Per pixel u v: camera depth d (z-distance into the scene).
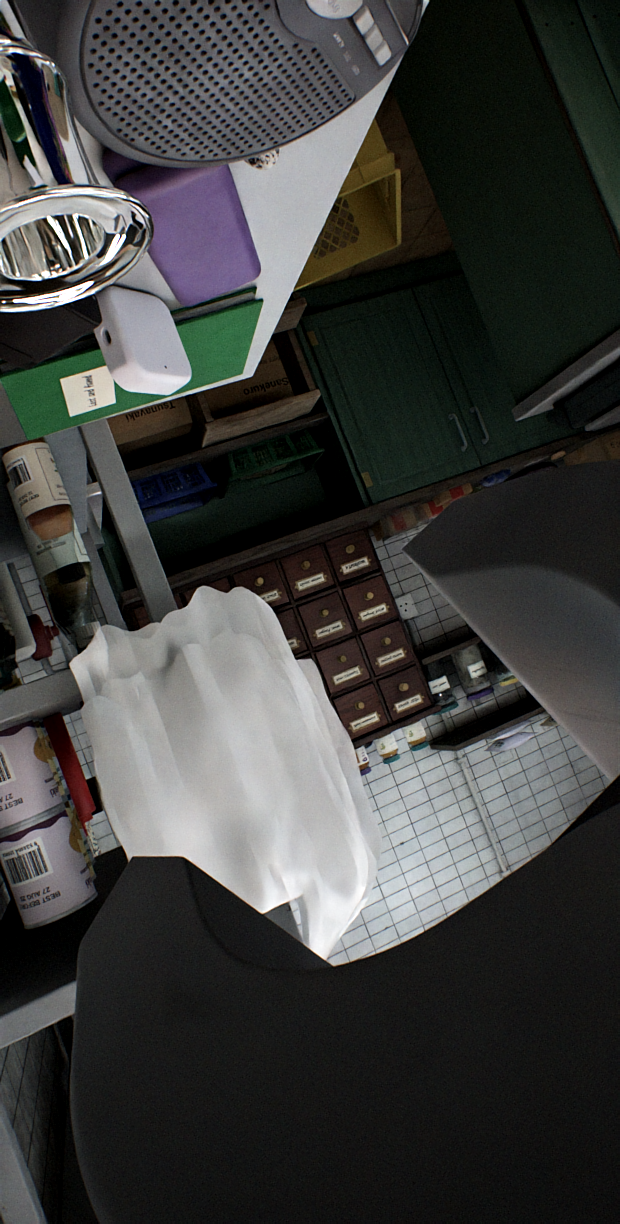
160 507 3.025
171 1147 0.071
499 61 1.636
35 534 1.085
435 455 2.991
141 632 0.896
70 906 0.952
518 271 1.797
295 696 0.913
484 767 3.285
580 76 1.538
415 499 2.938
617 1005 0.053
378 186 2.193
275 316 0.758
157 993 0.089
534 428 3.105
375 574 2.971
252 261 0.559
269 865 0.871
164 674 0.885
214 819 0.871
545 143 1.599
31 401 0.696
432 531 0.131
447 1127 0.055
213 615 0.915
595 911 0.058
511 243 1.787
